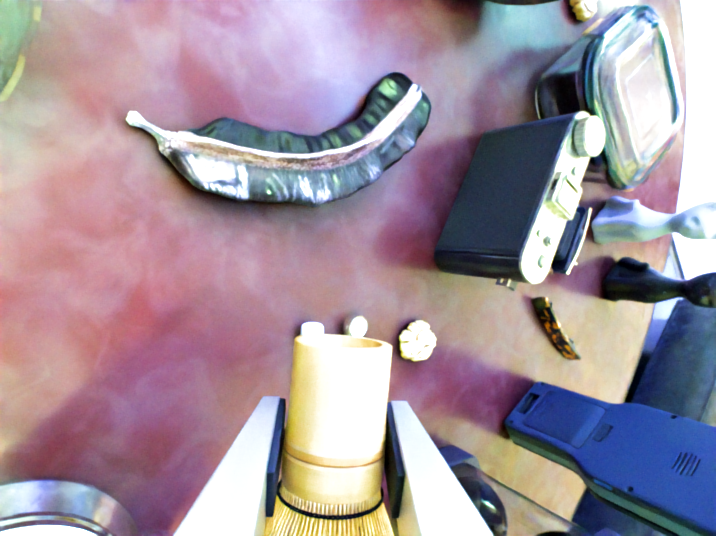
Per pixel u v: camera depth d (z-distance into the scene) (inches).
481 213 13.53
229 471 4.51
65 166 8.85
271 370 11.68
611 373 21.33
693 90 68.41
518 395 17.53
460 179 14.78
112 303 9.52
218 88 10.32
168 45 9.67
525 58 16.00
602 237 19.10
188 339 10.45
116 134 9.28
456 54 14.20
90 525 8.84
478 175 14.37
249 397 11.41
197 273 10.43
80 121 8.92
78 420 9.37
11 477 8.83
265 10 10.75
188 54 9.90
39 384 8.94
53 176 8.76
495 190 13.51
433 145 14.02
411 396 14.45
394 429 5.47
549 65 16.77
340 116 12.12
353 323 12.48
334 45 11.84
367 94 12.53
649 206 21.90
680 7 21.81
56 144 8.74
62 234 8.93
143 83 9.47
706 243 76.07
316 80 11.64
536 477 18.70
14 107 8.34
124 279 9.61
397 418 5.61
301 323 12.04
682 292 18.02
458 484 4.61
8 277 8.52
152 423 10.18
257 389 11.51
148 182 9.69
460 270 13.81
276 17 10.91
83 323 9.26
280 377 11.84
